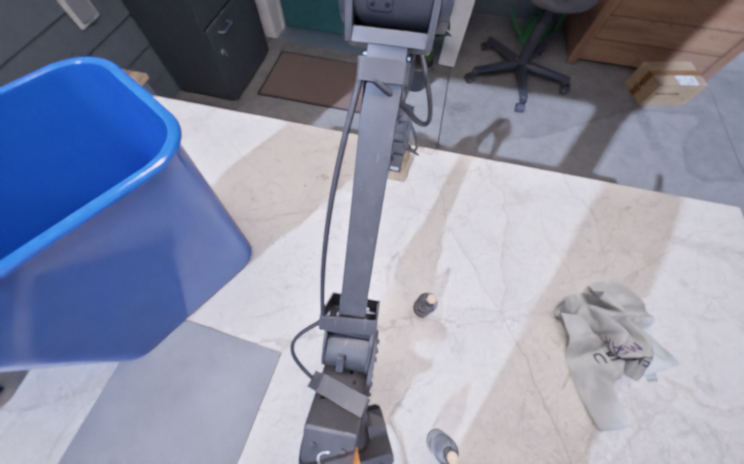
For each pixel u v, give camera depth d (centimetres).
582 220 70.0
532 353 57.0
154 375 54.4
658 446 50.6
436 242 67.1
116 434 50.4
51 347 37.0
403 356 56.5
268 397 53.3
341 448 31.6
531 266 64.8
